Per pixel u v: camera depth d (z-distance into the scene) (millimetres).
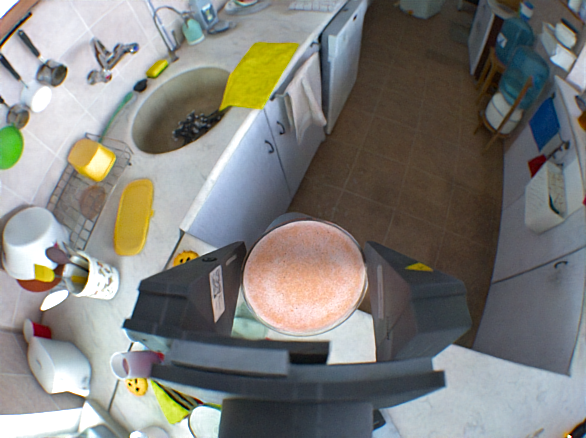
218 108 1016
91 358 546
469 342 1169
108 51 653
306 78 895
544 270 715
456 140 1624
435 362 452
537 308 678
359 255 175
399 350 98
